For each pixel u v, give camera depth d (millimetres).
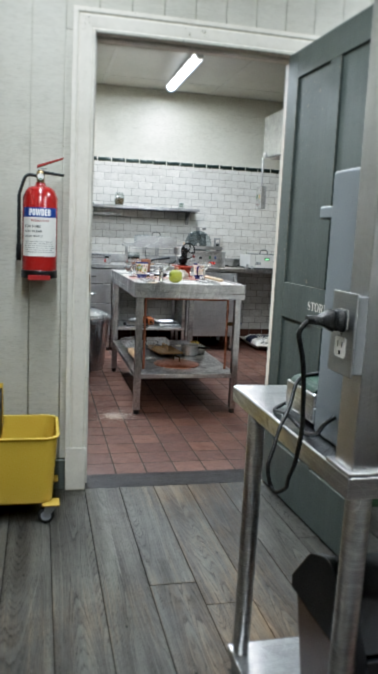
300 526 2678
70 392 2874
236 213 7249
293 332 2837
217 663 1778
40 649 1800
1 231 2707
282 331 2951
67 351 2836
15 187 2689
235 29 2765
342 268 981
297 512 2759
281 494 2928
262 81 6260
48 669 1718
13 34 2586
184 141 6980
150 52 5444
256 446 1367
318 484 2568
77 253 2778
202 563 2334
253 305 7481
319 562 1230
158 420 4136
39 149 2685
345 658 954
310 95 2672
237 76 6115
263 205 6137
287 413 1116
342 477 889
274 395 1323
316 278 2595
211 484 3096
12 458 2499
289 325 2879
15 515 2653
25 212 2579
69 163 2723
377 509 2884
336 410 996
